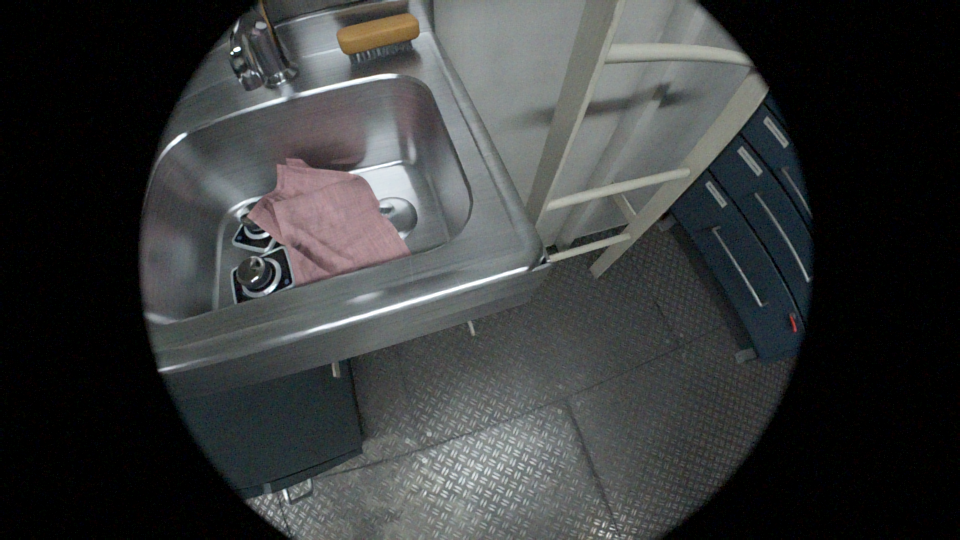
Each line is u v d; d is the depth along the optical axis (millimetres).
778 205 730
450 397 936
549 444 880
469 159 256
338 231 347
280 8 279
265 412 428
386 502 790
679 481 822
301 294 196
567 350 1015
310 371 631
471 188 242
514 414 919
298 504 764
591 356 1007
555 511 792
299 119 318
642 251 1203
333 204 350
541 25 407
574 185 844
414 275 206
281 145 335
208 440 285
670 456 860
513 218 229
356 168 400
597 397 946
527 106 541
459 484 823
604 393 952
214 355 173
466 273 206
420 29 351
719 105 701
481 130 271
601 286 1127
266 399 442
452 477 831
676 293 1123
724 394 947
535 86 506
